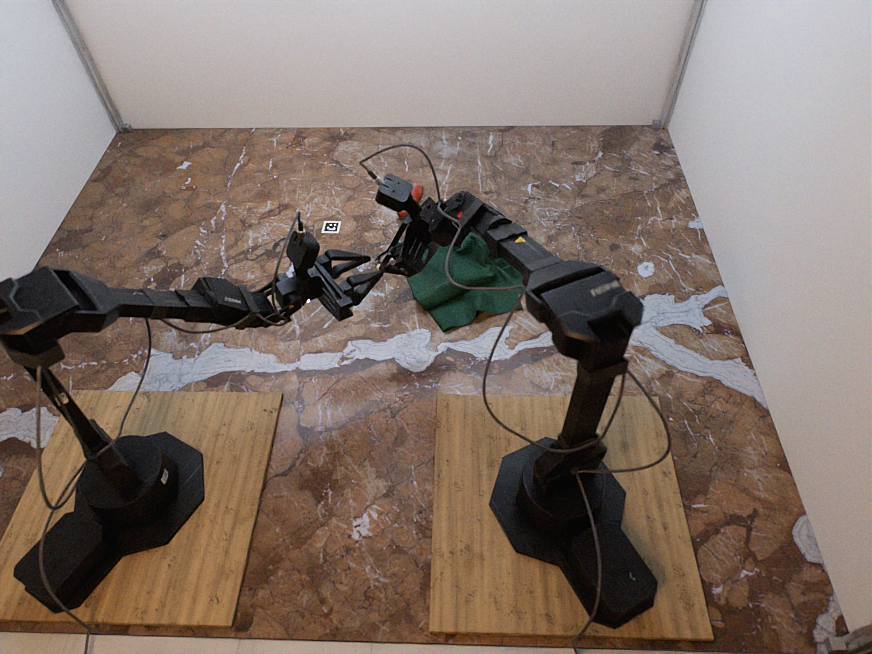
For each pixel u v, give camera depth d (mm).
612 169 1534
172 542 962
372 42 1497
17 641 891
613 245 1364
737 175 1221
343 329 1235
